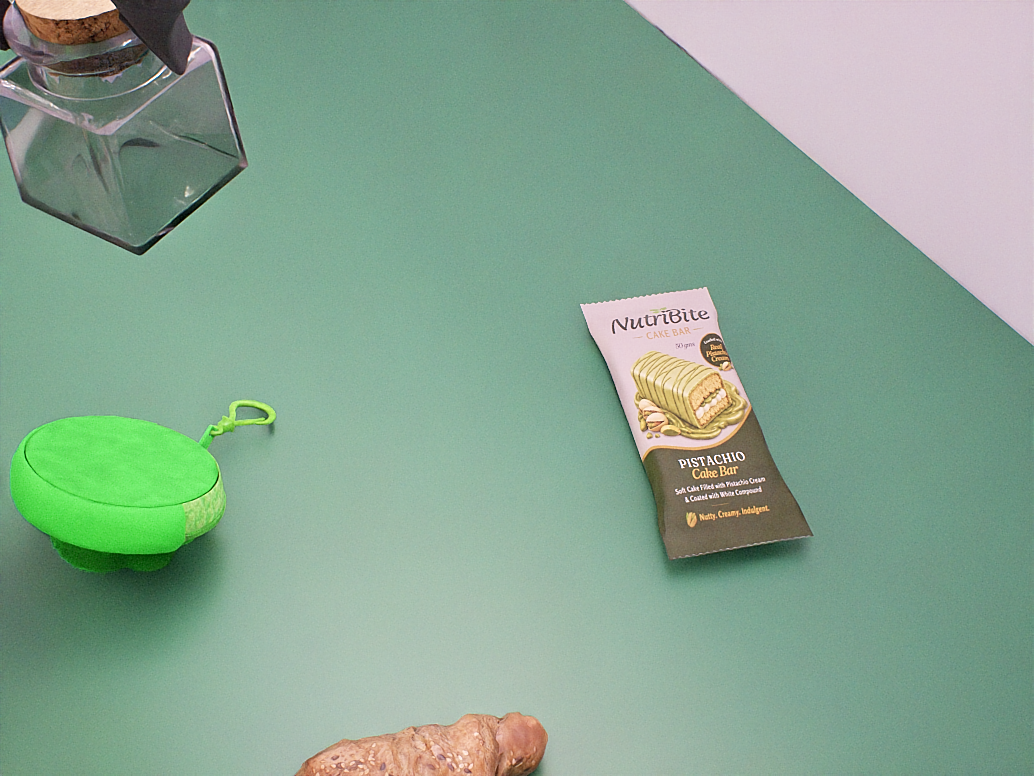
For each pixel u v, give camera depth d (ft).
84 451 2.452
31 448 2.419
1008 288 2.969
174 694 2.390
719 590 2.550
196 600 2.512
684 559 2.592
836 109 3.213
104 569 2.425
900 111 3.043
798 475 2.725
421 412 2.807
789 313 3.009
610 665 2.445
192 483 2.444
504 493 2.681
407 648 2.458
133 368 2.866
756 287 3.058
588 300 3.021
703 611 2.520
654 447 2.659
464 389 2.849
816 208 3.230
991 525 2.658
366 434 2.767
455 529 2.624
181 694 2.390
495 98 3.466
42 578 2.534
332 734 2.348
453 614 2.505
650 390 2.752
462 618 2.500
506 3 3.730
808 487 2.707
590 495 2.683
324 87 3.480
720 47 3.485
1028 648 2.486
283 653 2.446
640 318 2.877
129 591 2.521
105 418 2.576
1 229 3.123
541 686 2.415
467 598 2.527
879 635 2.496
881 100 3.079
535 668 2.438
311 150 3.322
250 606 2.506
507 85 3.501
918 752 2.351
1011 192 2.863
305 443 2.749
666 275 3.076
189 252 3.089
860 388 2.875
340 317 2.972
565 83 3.512
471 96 3.469
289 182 3.247
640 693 2.411
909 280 3.083
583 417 2.808
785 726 2.377
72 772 2.294
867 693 2.421
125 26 1.645
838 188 3.277
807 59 3.232
